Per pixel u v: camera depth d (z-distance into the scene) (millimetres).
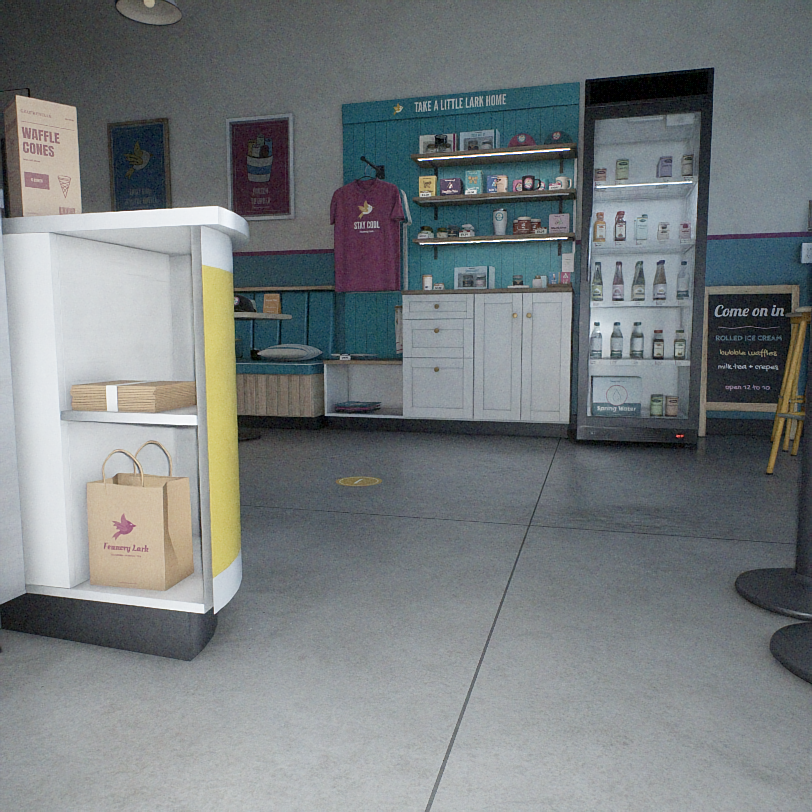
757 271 4153
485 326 4176
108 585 1388
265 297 4284
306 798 928
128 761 1009
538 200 4383
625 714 1131
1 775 977
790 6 3962
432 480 2947
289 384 4473
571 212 4370
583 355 3804
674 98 3552
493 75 4433
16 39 5335
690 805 913
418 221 4634
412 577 1771
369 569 1832
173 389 1365
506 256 4506
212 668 1290
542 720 1114
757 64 4037
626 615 1530
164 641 1331
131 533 1366
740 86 4072
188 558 1446
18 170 1357
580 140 4337
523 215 4450
